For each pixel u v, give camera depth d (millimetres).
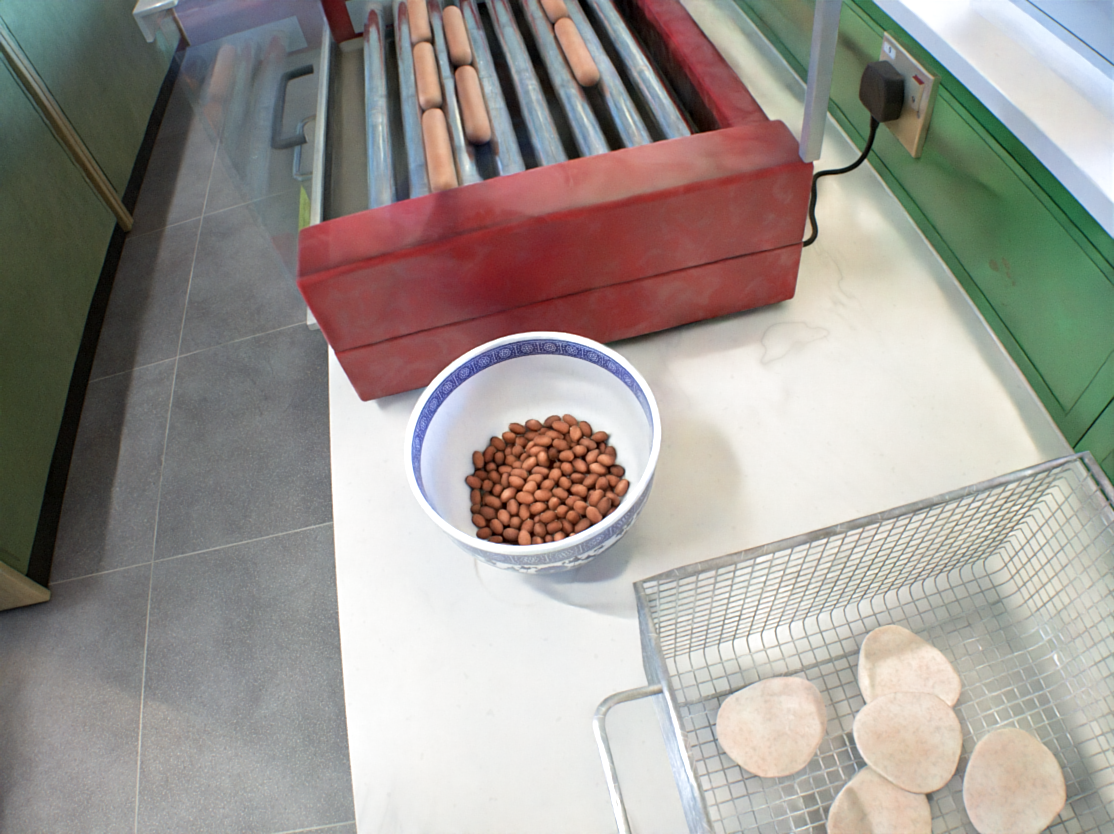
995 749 409
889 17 638
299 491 1579
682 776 352
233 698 1316
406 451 496
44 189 1796
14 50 1720
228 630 1401
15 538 1426
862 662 451
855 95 749
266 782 1216
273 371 1796
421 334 583
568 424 580
